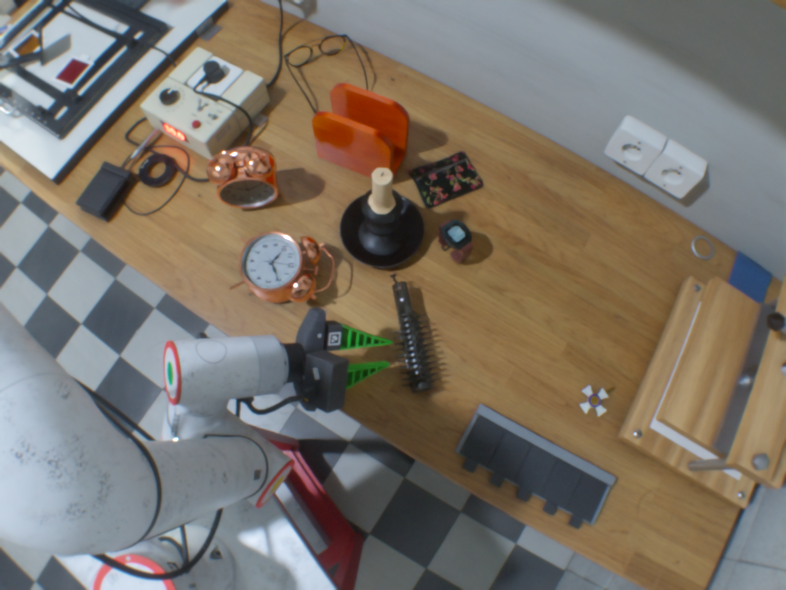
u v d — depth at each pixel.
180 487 0.366
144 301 1.717
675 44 0.673
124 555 0.553
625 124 0.832
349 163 0.947
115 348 1.657
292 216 0.933
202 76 0.952
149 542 0.599
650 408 0.801
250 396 0.646
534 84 0.912
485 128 1.010
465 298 0.889
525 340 0.866
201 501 0.408
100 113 0.973
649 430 0.788
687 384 0.729
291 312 0.872
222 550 0.726
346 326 0.726
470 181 0.956
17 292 1.711
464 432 0.813
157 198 0.939
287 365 0.662
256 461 0.573
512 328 0.873
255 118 1.001
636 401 0.818
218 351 0.609
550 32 0.792
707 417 0.712
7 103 0.977
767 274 0.908
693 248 0.932
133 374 1.630
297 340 0.708
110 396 1.602
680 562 0.741
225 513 0.768
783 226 0.813
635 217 0.954
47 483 0.253
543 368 0.851
